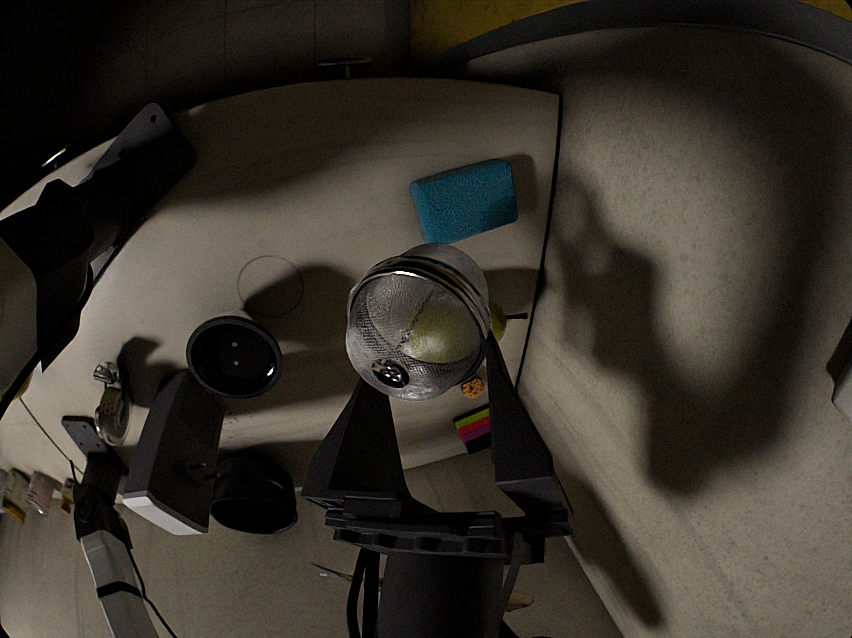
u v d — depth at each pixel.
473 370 0.166
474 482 0.487
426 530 0.102
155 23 0.447
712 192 0.152
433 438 0.476
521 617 0.298
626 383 0.270
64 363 0.209
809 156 0.071
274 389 0.334
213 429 0.289
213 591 0.289
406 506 0.117
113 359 0.239
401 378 0.143
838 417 0.071
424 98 0.224
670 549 0.205
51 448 0.241
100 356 0.230
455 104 0.234
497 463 0.109
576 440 0.357
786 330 0.115
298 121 0.205
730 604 0.114
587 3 0.170
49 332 0.093
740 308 0.150
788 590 0.062
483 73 0.376
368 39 0.778
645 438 0.249
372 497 0.120
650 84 0.164
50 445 0.238
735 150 0.123
